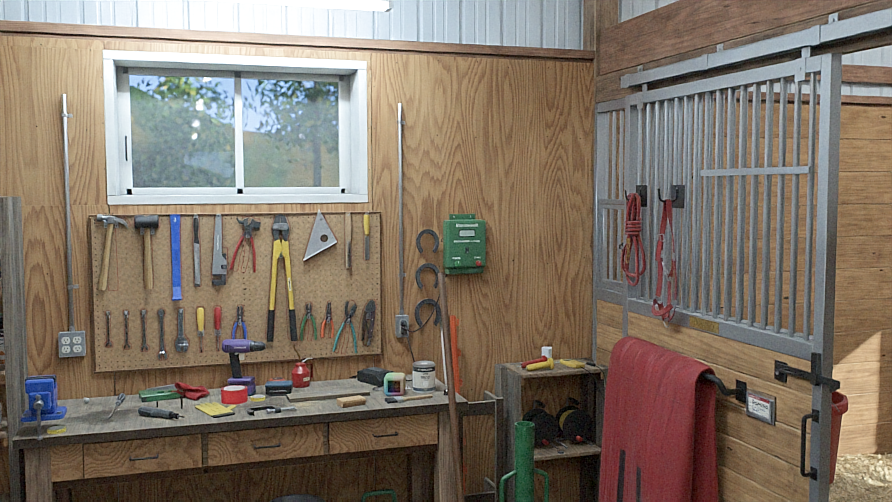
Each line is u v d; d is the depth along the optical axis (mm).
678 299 3730
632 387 3584
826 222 2739
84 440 3174
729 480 3270
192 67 3919
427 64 4096
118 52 3667
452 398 3584
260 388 3881
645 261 3813
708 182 3394
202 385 3876
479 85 4184
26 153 3588
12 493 3405
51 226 3637
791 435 2928
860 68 5006
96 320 3695
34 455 3153
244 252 3868
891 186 5011
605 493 3762
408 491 4175
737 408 3212
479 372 4289
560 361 4292
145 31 3687
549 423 4228
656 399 3381
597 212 4397
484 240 4169
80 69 3630
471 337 4263
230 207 3860
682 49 3655
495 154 4235
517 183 4282
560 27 4489
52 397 3180
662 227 3599
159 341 3781
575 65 4335
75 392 3712
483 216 4238
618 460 3677
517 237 4302
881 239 5015
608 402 3759
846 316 4976
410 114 4087
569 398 4341
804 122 4790
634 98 3872
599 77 4335
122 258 3710
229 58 3810
